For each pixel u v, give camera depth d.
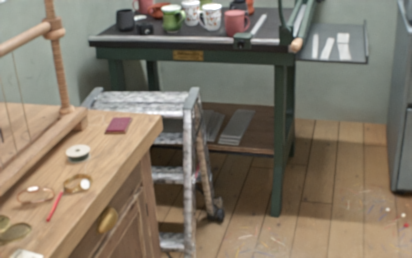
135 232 1.468
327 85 3.333
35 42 2.110
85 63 2.550
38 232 0.995
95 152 1.286
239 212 2.557
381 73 3.199
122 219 1.352
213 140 2.556
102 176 1.179
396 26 2.832
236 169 2.933
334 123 3.392
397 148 2.480
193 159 1.882
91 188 1.135
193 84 3.592
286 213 2.526
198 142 2.095
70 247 1.006
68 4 2.341
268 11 2.676
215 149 2.528
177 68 3.570
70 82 2.421
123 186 1.350
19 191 1.136
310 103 3.421
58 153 1.292
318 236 2.348
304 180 2.787
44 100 2.215
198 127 1.961
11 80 1.971
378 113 3.320
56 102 2.313
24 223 0.961
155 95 1.991
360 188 2.681
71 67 2.419
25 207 1.077
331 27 2.579
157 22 2.587
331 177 2.797
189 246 1.868
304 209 2.546
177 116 1.837
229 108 2.906
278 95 2.303
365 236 2.322
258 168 2.929
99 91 2.014
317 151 3.066
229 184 2.795
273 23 2.453
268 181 2.800
